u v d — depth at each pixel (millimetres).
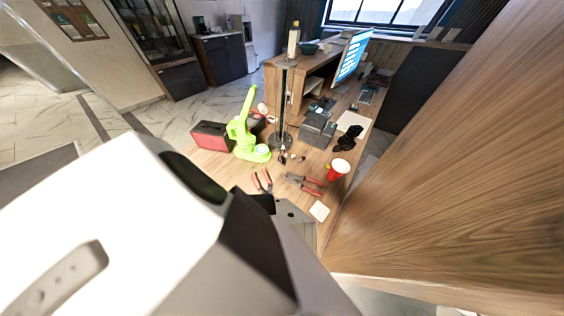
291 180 603
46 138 1836
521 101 79
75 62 1681
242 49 2982
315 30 3811
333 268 258
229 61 2876
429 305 435
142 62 2142
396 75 1564
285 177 603
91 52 1736
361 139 809
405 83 1559
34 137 1847
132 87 2191
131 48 1983
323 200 555
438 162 122
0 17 2007
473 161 90
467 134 106
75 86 2800
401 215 136
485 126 94
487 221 67
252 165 671
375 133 1980
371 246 163
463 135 109
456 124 123
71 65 1669
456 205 86
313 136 708
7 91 2763
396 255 115
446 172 107
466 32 2447
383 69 1553
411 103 1635
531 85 78
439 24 2563
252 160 682
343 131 857
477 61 140
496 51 120
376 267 134
